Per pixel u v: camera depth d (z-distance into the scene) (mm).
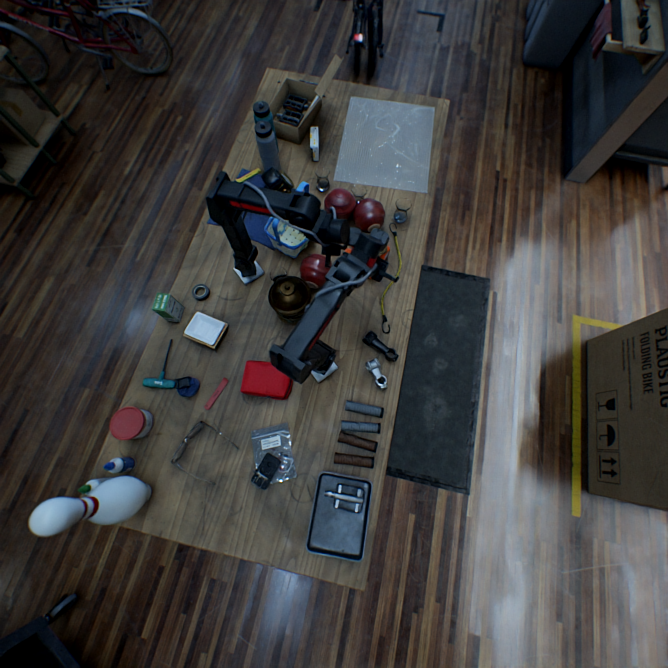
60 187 2439
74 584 1669
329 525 1011
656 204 2474
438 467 1866
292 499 1034
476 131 2676
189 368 1159
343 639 1615
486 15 3144
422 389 2003
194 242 1321
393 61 2922
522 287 2237
